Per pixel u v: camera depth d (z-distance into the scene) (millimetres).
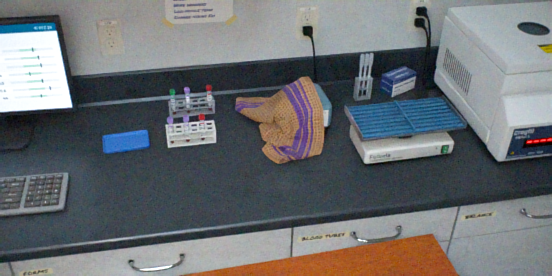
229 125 1813
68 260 1482
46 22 1562
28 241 1417
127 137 1752
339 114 1865
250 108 1847
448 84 1901
